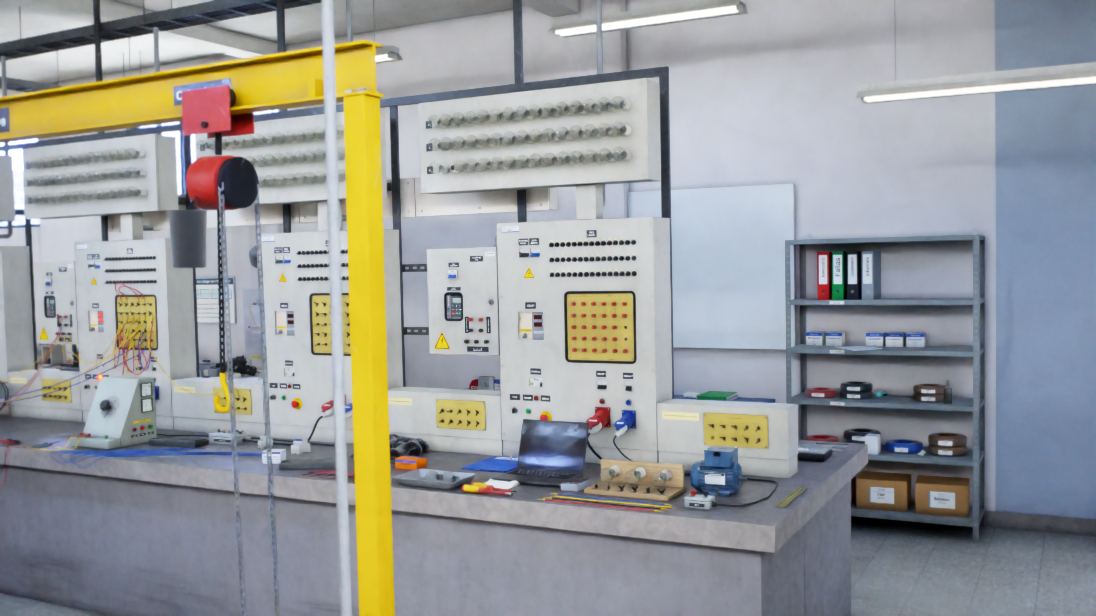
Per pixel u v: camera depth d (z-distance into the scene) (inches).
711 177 291.65
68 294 249.07
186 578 196.13
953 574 222.83
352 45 90.99
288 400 217.90
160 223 247.00
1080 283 249.41
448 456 195.18
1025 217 254.37
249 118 100.36
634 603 152.42
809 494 157.10
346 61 92.54
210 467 188.71
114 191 234.52
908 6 264.54
